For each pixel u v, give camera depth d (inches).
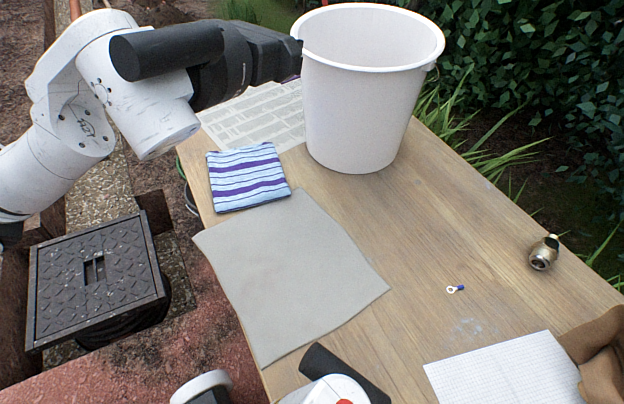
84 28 11.31
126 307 58.26
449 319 22.04
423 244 25.78
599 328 19.12
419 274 24.16
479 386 19.49
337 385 12.00
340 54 31.81
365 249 25.54
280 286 23.61
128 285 61.13
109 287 60.90
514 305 22.62
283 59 17.10
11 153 14.02
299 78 41.21
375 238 26.17
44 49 120.10
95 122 14.62
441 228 26.73
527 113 93.75
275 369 20.17
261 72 16.38
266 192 28.29
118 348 54.04
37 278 62.45
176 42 11.27
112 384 50.60
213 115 36.48
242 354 53.28
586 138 86.74
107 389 50.17
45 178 14.12
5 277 63.31
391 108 25.36
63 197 87.83
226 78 14.40
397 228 26.76
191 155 32.42
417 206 28.19
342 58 32.11
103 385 50.54
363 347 20.95
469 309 22.46
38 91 12.46
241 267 24.58
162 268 78.58
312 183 29.95
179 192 75.37
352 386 12.22
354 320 22.05
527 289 23.35
